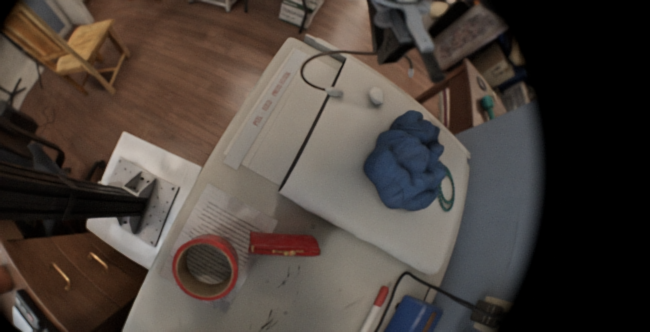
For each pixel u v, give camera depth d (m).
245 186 0.319
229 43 1.220
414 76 1.283
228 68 1.181
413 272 0.303
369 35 1.327
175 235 0.300
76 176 1.012
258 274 0.296
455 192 0.277
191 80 1.156
